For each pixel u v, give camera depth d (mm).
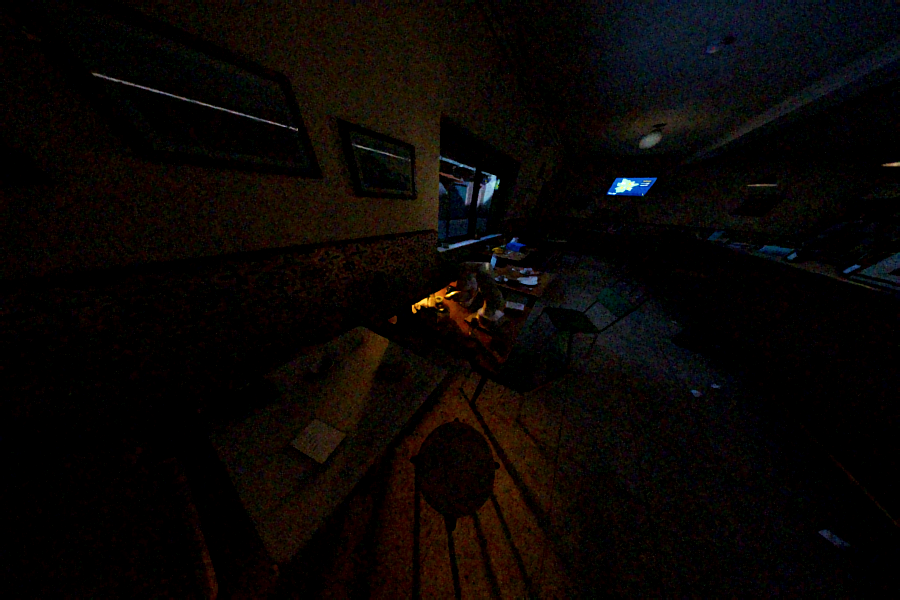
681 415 1248
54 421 614
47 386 576
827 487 948
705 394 1405
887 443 921
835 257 2865
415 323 1028
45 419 599
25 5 366
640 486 913
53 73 413
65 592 299
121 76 462
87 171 484
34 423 587
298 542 368
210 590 302
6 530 476
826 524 832
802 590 679
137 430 780
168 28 474
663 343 1931
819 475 992
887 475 877
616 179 4546
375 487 861
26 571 313
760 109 2115
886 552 769
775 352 1486
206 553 337
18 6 362
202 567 320
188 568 323
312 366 715
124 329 640
